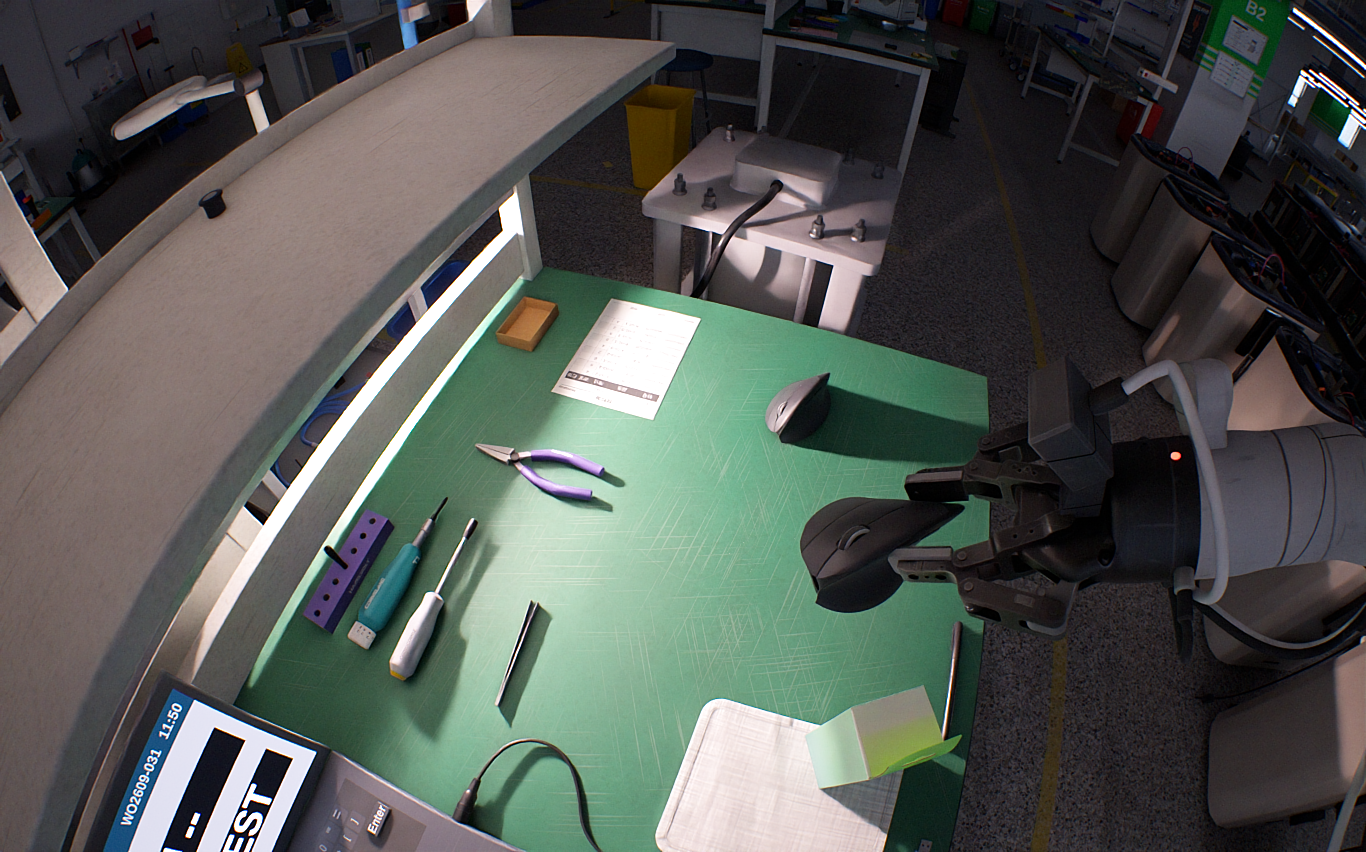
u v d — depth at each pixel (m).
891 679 0.545
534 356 0.819
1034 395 0.221
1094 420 0.207
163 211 0.309
